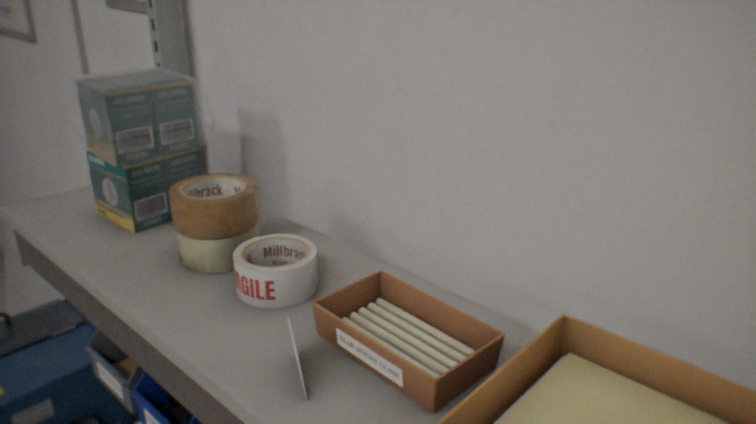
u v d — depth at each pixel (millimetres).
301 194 984
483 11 662
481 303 782
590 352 577
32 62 1670
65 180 1753
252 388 563
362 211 892
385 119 808
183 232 744
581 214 648
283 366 592
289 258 756
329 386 566
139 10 1162
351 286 659
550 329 569
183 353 611
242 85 1013
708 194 554
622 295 642
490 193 723
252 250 735
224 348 619
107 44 1320
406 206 826
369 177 861
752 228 537
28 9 1565
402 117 786
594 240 646
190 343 626
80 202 969
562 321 586
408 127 784
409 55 750
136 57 1244
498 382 511
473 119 711
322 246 830
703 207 561
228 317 670
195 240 744
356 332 580
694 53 530
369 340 568
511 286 740
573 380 546
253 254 738
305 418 527
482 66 682
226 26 998
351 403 545
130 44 1246
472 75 695
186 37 1092
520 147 677
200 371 586
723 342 582
